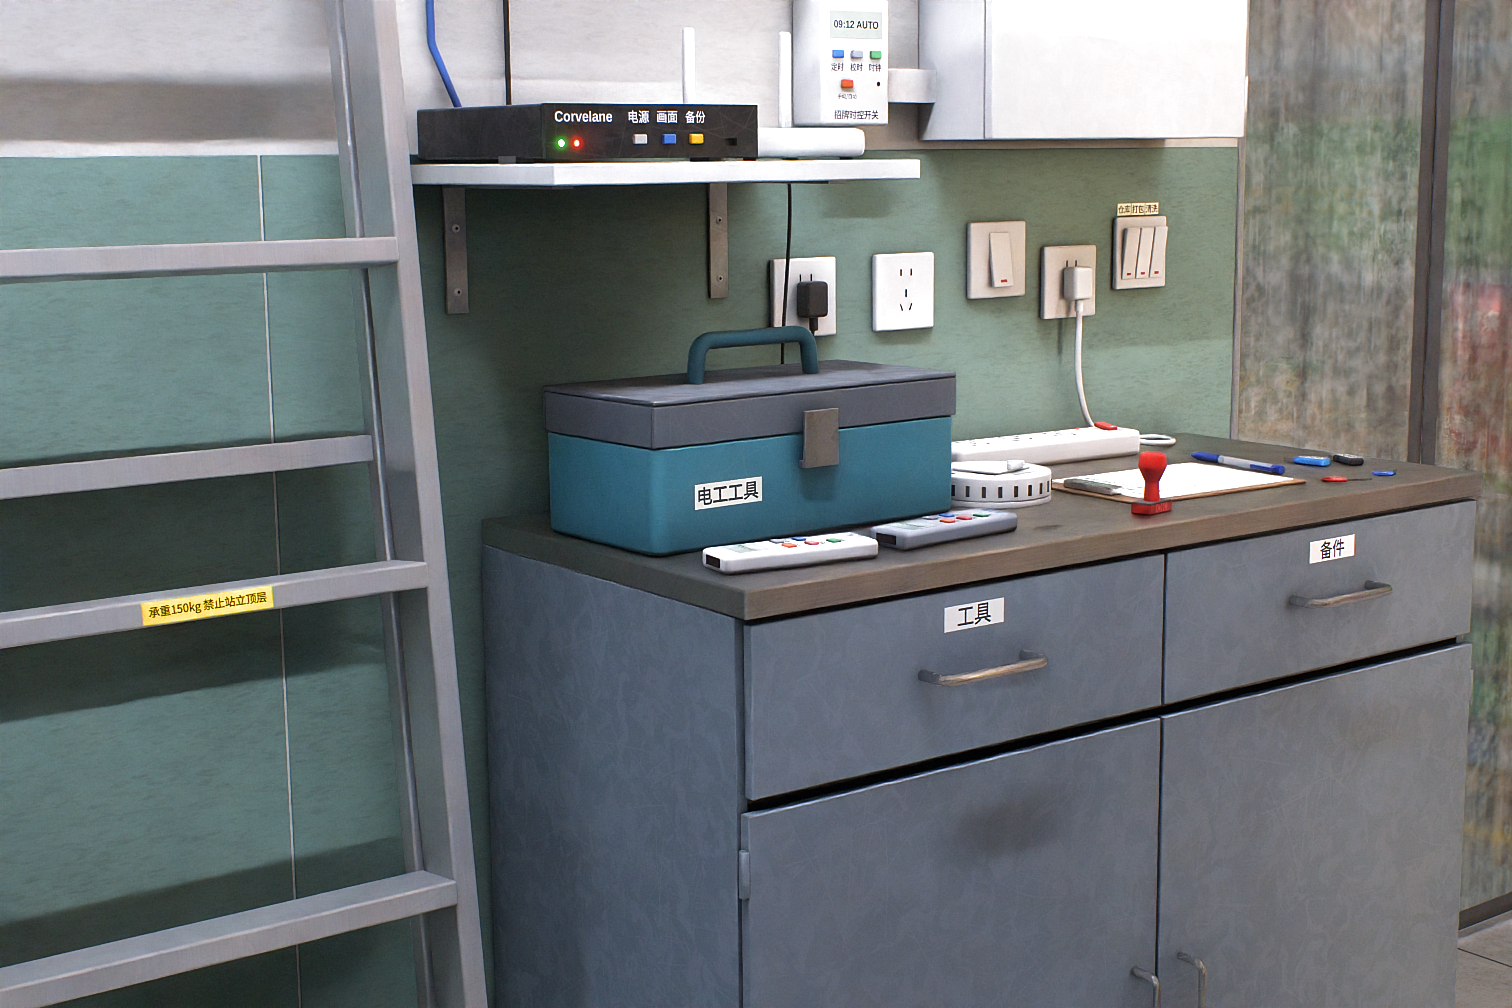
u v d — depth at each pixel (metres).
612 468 1.853
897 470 1.981
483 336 2.013
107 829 1.850
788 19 2.182
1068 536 1.906
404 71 1.930
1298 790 2.144
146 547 1.839
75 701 1.818
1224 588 2.035
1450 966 2.348
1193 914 2.069
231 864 1.926
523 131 1.767
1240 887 2.108
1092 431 2.392
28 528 1.775
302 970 1.983
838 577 1.739
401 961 2.046
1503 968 3.088
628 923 1.883
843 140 1.987
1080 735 1.946
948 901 1.865
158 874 1.884
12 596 1.774
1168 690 2.005
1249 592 2.058
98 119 1.768
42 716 1.803
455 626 2.035
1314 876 2.178
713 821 1.754
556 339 2.062
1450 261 4.265
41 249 1.608
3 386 1.747
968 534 1.891
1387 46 4.332
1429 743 2.270
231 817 1.920
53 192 1.752
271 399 1.893
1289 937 2.166
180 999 1.912
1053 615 1.898
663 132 1.809
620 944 1.898
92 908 1.851
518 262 2.026
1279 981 2.165
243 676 1.909
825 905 1.778
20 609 1.780
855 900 1.798
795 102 2.191
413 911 1.799
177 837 1.891
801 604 1.718
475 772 2.069
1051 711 1.913
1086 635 1.928
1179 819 2.039
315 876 1.979
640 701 1.827
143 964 1.659
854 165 1.913
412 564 1.797
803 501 1.913
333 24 1.837
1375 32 4.352
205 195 1.831
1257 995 2.147
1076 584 1.911
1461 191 4.214
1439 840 2.304
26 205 1.740
